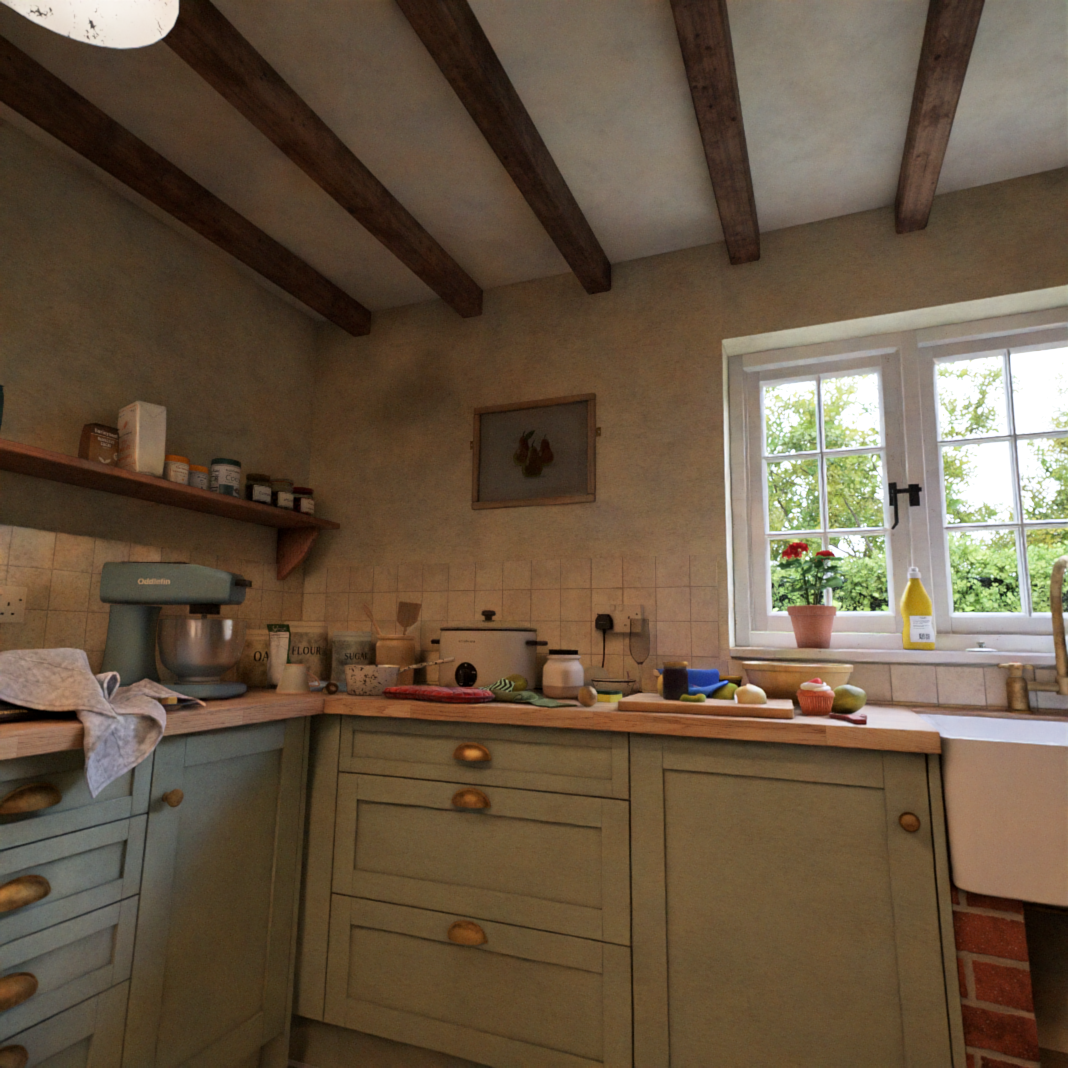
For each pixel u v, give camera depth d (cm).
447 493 246.2
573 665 183.8
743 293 215.4
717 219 209.3
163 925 139.5
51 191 185.2
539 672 223.1
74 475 174.6
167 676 208.5
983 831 124.4
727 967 140.3
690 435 215.7
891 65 155.2
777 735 137.8
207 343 228.7
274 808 168.6
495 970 158.1
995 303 193.0
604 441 226.2
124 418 188.3
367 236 220.3
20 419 175.0
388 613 247.7
